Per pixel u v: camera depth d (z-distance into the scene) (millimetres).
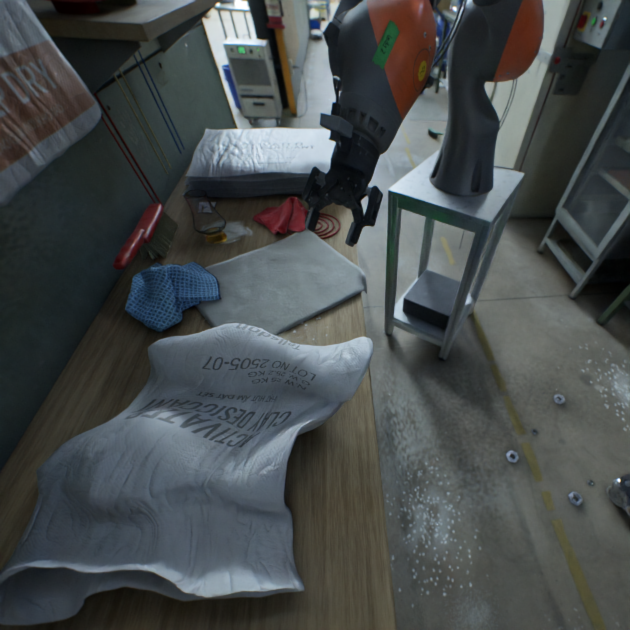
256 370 455
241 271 694
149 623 337
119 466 361
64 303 535
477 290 1607
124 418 408
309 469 445
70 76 368
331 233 813
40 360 487
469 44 760
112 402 490
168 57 939
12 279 457
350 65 438
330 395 474
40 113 325
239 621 342
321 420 447
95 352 545
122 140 658
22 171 299
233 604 350
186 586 316
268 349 456
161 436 391
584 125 1992
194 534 380
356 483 437
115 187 677
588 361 1623
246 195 899
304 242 771
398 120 478
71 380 509
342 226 836
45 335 498
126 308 564
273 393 491
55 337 514
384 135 472
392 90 443
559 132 2006
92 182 617
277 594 358
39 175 511
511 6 651
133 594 351
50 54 348
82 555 344
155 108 850
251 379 467
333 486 433
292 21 4011
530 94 1888
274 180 875
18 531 380
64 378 511
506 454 1285
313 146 956
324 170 883
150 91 834
